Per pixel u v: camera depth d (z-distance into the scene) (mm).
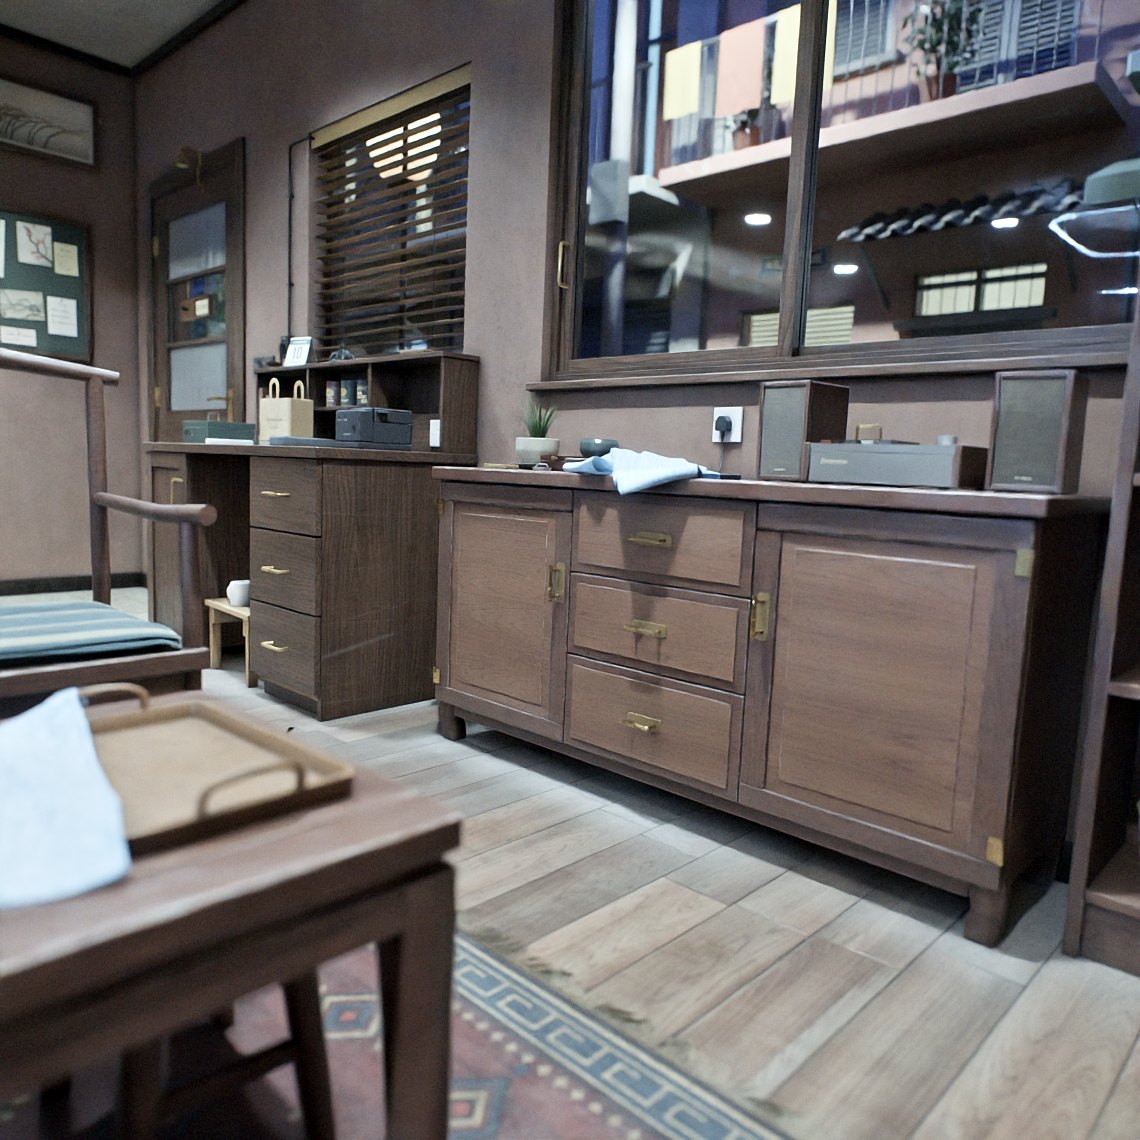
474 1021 1208
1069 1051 1206
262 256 3779
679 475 1774
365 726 2535
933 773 1488
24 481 4445
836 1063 1162
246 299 3900
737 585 1731
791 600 1657
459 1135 1002
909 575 1498
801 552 1636
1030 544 1357
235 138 3887
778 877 1692
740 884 1656
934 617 1472
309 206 3506
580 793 2084
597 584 1991
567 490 2037
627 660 1942
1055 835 1648
